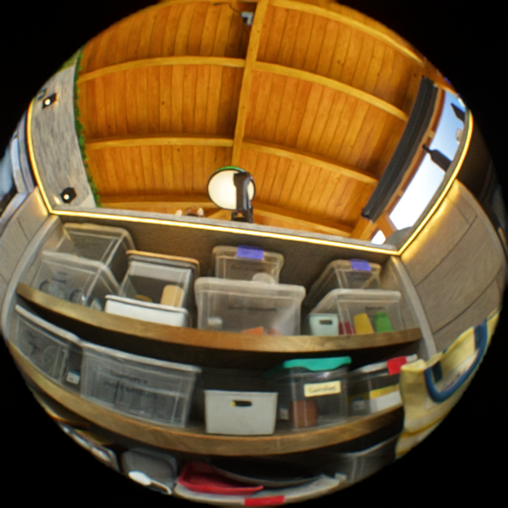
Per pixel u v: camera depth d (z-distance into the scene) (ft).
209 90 5.310
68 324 1.918
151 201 7.619
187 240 2.387
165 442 0.883
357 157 6.352
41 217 1.841
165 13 2.743
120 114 5.246
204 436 0.976
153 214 2.175
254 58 4.263
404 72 3.576
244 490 0.730
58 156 3.873
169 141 5.933
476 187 1.479
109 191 7.362
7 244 1.181
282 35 3.940
